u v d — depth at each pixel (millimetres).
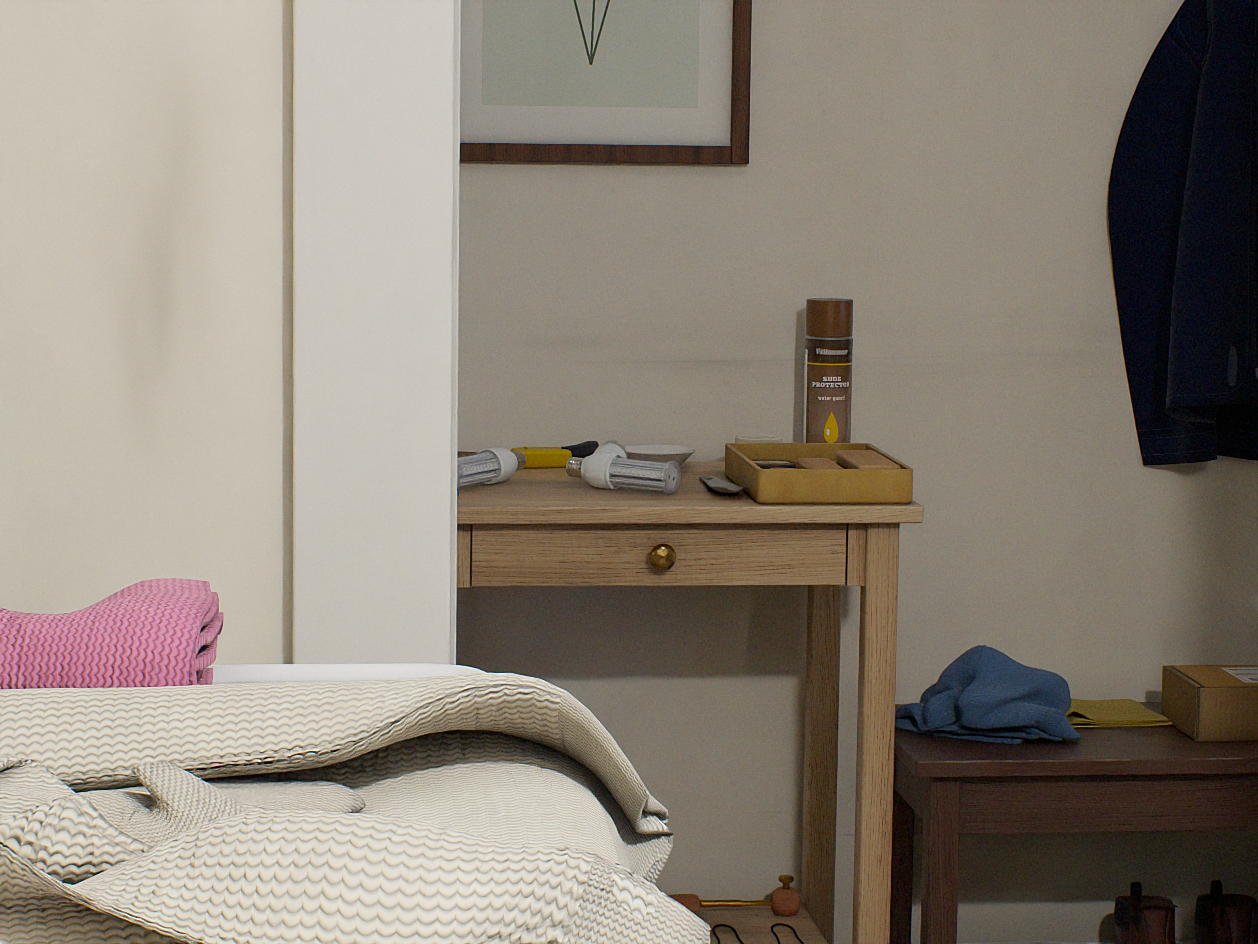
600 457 3908
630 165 4207
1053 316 4300
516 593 4261
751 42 4205
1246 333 4187
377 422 2087
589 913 1006
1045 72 4257
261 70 2067
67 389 2078
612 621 4282
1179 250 4191
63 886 972
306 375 2077
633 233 4218
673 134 4200
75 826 1059
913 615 4330
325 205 2065
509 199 4193
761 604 4303
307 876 977
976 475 4316
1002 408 4308
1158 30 4268
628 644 4288
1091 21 4255
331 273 2071
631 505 3768
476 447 4230
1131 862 4412
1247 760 3993
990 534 4329
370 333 2079
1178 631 4378
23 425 2078
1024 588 4344
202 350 2085
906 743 4052
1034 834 4390
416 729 1243
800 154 4232
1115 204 4275
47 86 2052
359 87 2058
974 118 4253
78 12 2048
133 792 1102
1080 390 4318
